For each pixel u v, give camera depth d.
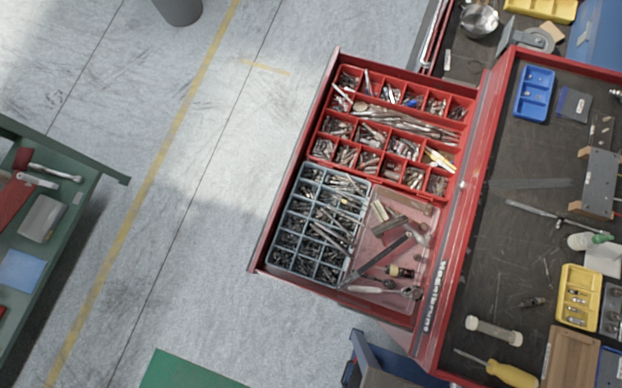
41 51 2.008
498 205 0.640
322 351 1.526
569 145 0.662
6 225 1.510
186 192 1.745
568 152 0.659
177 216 1.715
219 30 1.985
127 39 2.000
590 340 0.553
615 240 0.614
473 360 0.576
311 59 1.908
